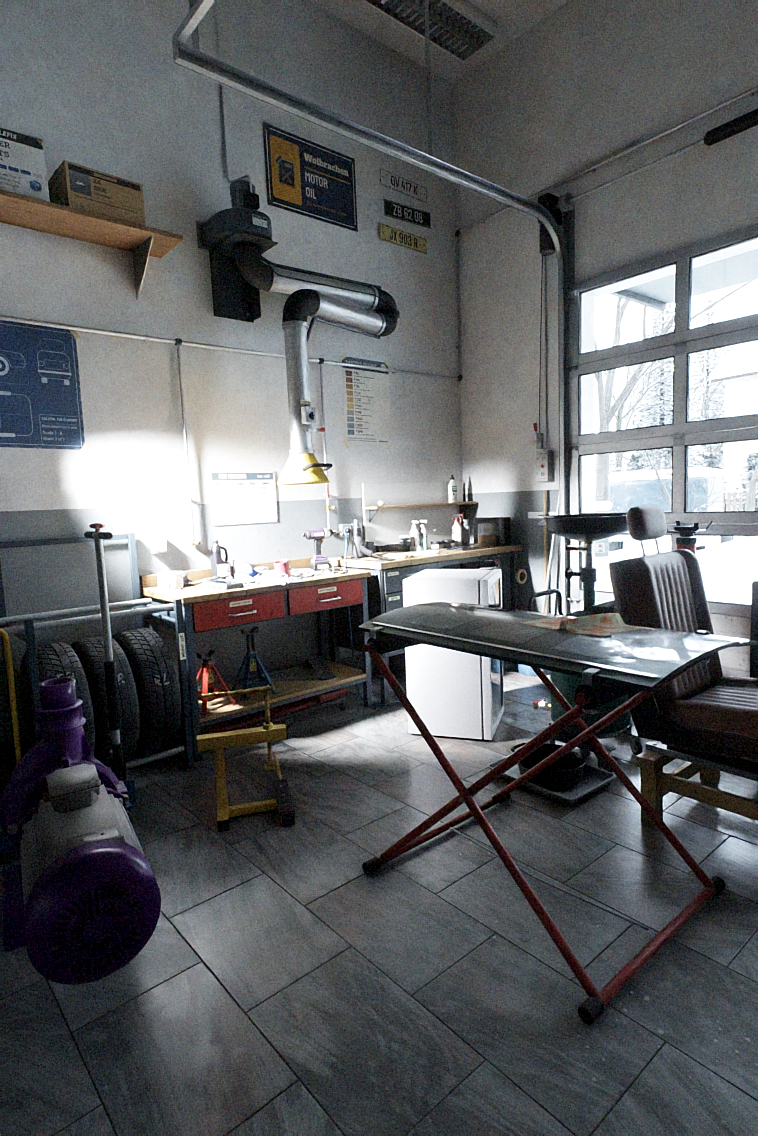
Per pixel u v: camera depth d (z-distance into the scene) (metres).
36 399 3.130
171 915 2.030
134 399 3.436
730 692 2.530
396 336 4.613
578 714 1.561
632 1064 1.449
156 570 3.566
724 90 3.473
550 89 4.239
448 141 4.838
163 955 1.853
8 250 3.028
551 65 4.218
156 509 3.546
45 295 3.137
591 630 1.871
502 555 4.654
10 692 2.632
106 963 1.614
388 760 3.137
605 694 1.521
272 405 3.984
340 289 3.917
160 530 3.567
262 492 3.965
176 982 1.747
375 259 4.449
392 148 3.242
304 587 3.579
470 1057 1.480
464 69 4.684
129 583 3.473
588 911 1.965
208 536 3.755
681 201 3.687
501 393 4.780
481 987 1.682
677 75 3.643
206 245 3.620
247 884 2.172
